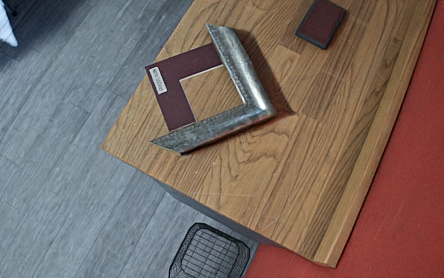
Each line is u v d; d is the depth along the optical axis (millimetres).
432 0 591
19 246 1394
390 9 653
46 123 1534
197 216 1431
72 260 1382
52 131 1525
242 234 1279
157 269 1376
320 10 636
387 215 407
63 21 1673
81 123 1534
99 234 1410
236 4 653
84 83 1584
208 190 562
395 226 373
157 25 1663
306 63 621
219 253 1393
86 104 1558
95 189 1459
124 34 1651
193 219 1428
